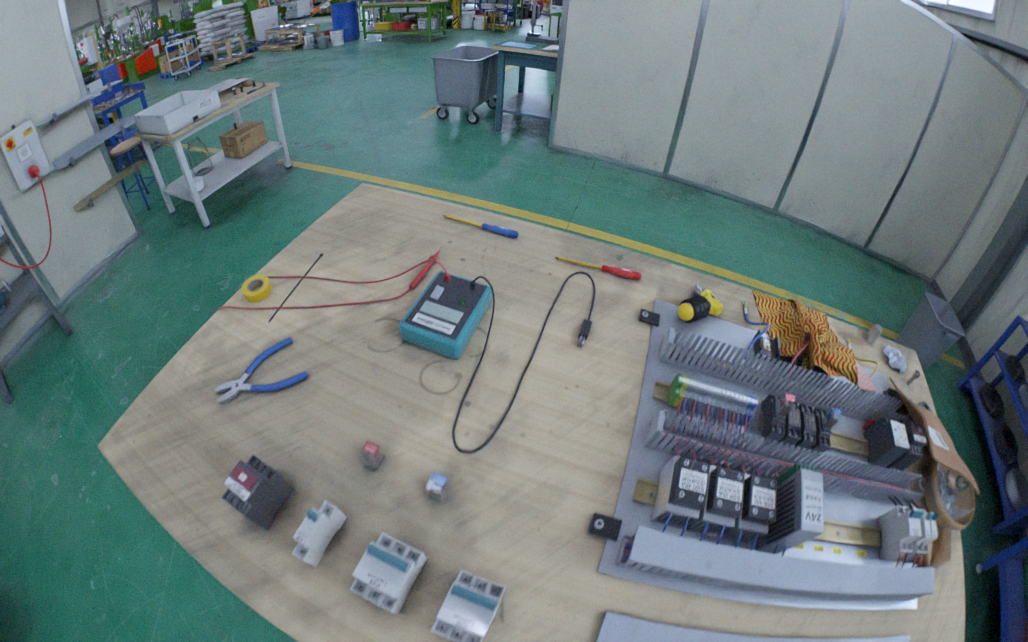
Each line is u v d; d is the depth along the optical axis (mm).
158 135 1847
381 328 691
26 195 1324
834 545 374
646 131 2753
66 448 1096
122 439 475
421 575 405
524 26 9116
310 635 331
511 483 500
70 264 1746
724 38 2068
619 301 755
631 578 396
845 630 273
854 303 1946
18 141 1132
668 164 2835
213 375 593
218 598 864
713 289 788
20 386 1243
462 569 413
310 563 382
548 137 3353
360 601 373
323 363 631
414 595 385
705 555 365
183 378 581
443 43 6774
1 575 545
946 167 1622
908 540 301
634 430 554
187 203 2553
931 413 491
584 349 670
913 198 1927
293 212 2424
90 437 1170
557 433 556
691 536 428
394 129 3418
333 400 581
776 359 583
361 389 599
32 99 1168
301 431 538
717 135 2523
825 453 445
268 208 2465
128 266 2013
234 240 2207
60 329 1579
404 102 4000
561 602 381
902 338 1531
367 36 7814
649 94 2563
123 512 986
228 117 3997
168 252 2119
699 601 363
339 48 6808
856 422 524
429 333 634
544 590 394
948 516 299
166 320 1710
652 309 741
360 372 622
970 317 1567
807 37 1770
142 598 777
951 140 1493
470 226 917
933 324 1262
